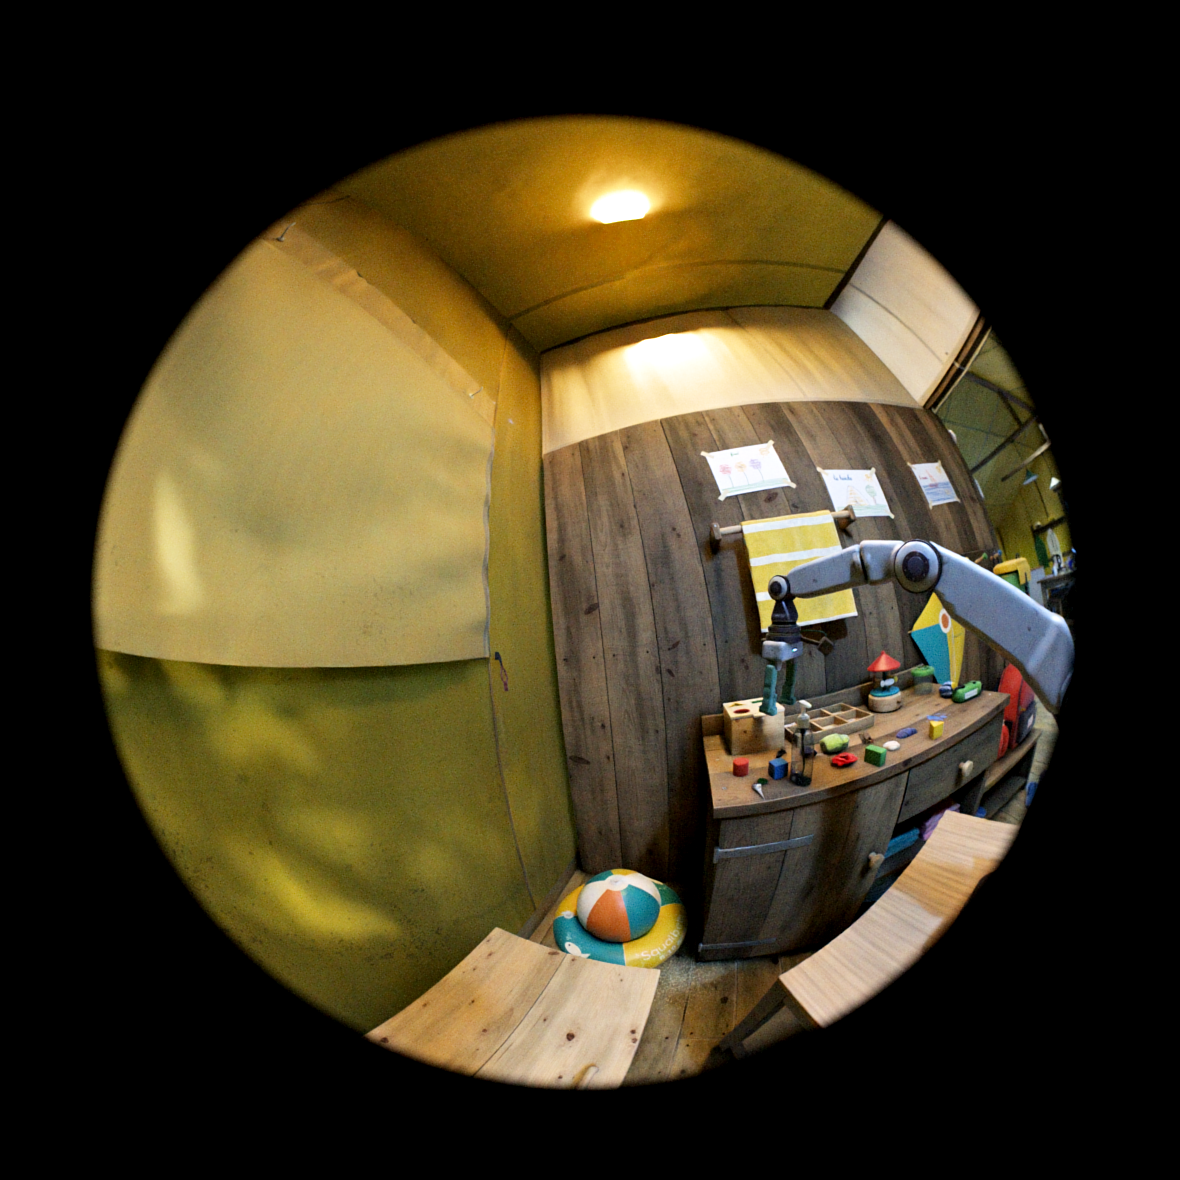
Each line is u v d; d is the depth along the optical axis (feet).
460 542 2.009
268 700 0.623
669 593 2.877
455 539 1.964
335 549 1.074
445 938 0.755
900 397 1.611
